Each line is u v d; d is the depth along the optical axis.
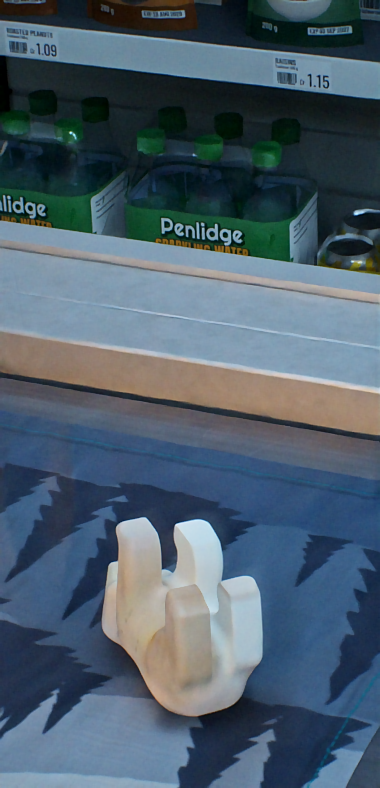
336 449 0.807
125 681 0.688
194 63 2.306
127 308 0.872
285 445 0.811
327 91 2.266
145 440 0.815
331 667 0.692
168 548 0.752
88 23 2.379
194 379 0.838
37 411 0.838
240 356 0.835
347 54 2.278
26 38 2.365
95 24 2.376
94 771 0.651
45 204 2.469
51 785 0.646
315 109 2.569
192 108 2.628
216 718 0.671
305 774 0.647
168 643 0.649
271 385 0.826
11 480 0.793
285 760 0.653
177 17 2.345
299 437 0.816
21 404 0.843
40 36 2.358
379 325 0.853
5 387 0.854
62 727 0.669
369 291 0.872
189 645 0.645
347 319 0.858
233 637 0.652
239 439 0.816
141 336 0.851
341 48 2.294
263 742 0.660
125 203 2.437
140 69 2.333
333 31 2.287
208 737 0.663
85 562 0.746
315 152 2.595
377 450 0.806
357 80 2.248
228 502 0.777
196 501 0.778
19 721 0.672
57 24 2.379
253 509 0.772
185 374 0.838
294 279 0.883
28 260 0.911
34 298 0.881
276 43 2.310
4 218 2.497
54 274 0.899
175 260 0.901
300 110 2.577
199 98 2.618
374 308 0.866
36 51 2.368
